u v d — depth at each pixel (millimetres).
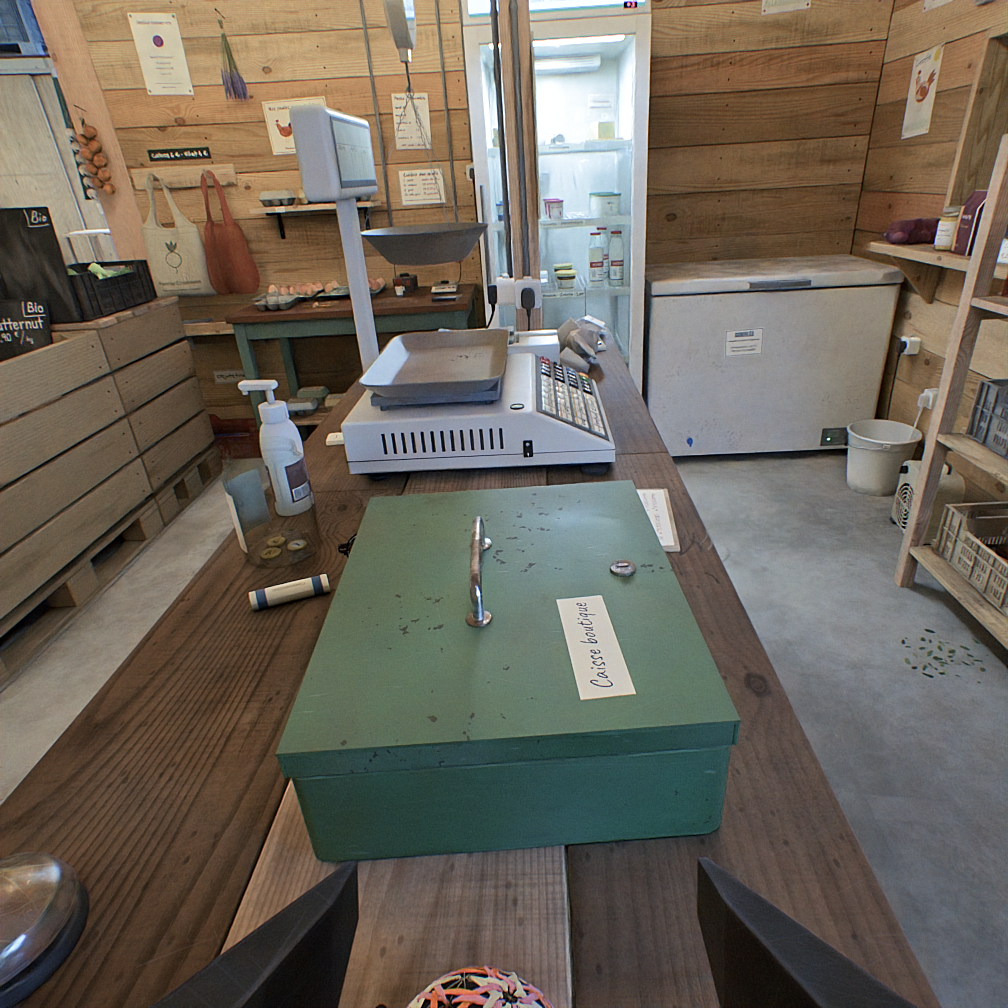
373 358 1049
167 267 3306
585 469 972
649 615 487
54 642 2190
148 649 659
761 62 3007
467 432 942
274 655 640
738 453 3292
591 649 456
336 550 817
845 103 3077
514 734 391
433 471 983
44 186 8350
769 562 2390
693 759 404
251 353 3066
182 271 3316
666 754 401
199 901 422
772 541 2520
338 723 406
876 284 2833
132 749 541
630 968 373
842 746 1628
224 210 3222
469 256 3396
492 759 397
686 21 2940
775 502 2804
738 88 3052
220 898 423
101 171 3162
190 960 391
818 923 389
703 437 3142
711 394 3045
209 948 396
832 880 411
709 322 2897
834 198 3257
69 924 402
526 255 1689
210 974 79
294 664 626
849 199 3258
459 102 3087
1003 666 1849
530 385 1039
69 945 397
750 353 2957
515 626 484
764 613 2124
